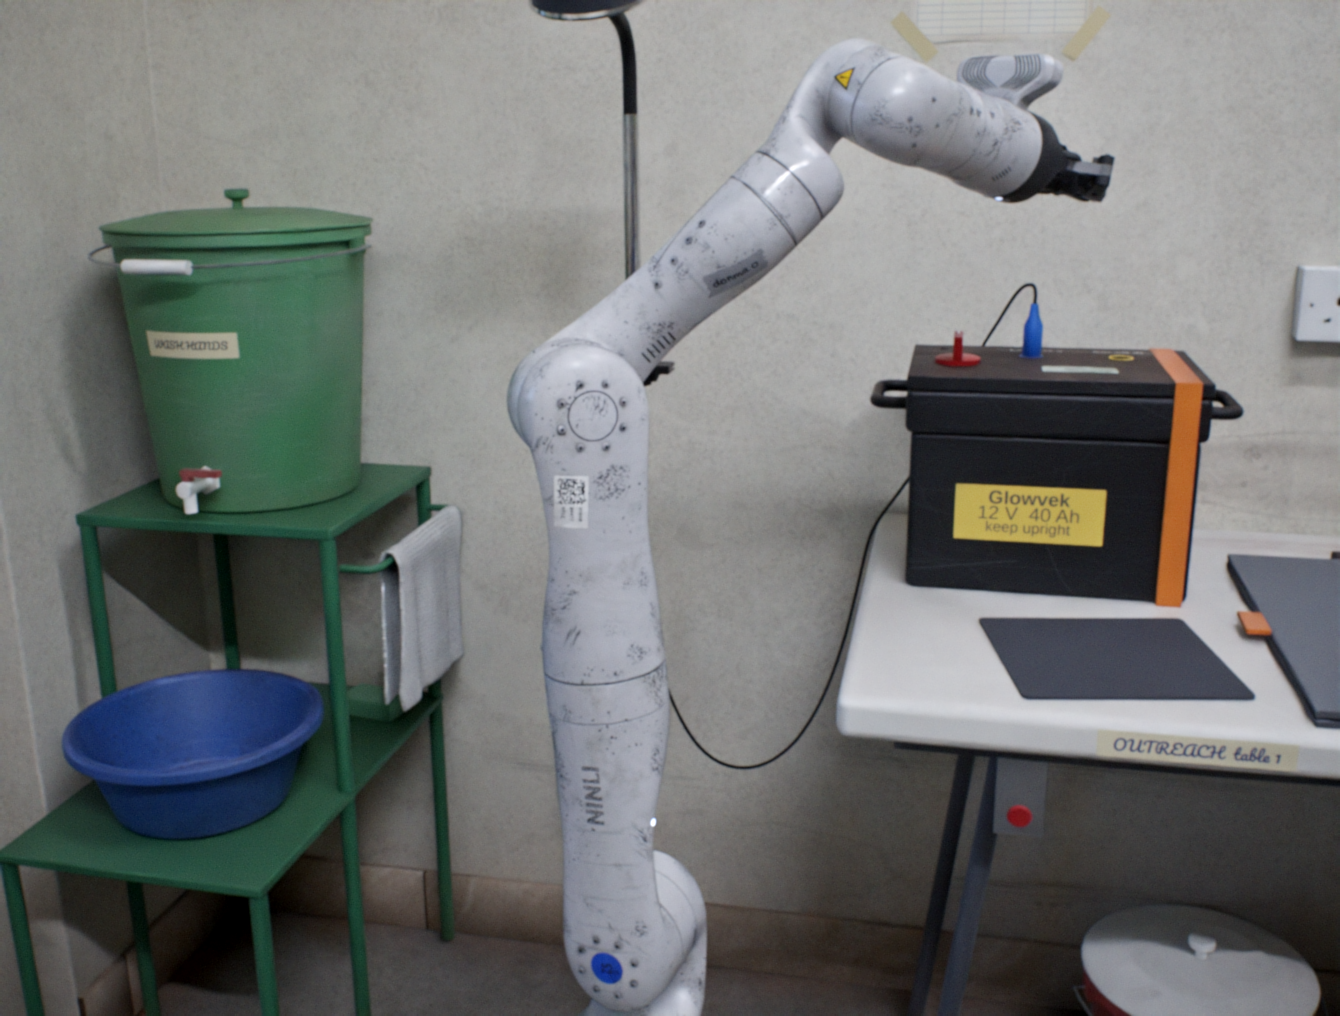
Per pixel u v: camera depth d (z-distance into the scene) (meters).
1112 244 1.601
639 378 0.921
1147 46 1.537
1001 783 1.186
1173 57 1.534
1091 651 1.250
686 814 1.930
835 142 1.002
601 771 0.962
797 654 1.827
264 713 1.725
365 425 1.883
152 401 1.614
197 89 1.809
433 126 1.750
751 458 1.770
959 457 1.388
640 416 0.916
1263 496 1.637
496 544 1.886
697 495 1.800
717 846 1.932
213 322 1.540
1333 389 1.587
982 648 1.269
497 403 1.830
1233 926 1.601
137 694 1.691
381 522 1.918
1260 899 1.770
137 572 1.849
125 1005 1.841
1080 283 1.621
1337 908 1.750
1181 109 1.546
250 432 1.589
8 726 1.656
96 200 1.721
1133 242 1.595
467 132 1.742
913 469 1.403
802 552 1.788
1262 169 1.543
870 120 0.934
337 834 2.074
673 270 0.954
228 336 1.546
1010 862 1.836
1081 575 1.392
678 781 1.919
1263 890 1.766
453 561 1.781
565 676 0.952
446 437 1.860
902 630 1.316
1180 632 1.295
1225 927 1.594
